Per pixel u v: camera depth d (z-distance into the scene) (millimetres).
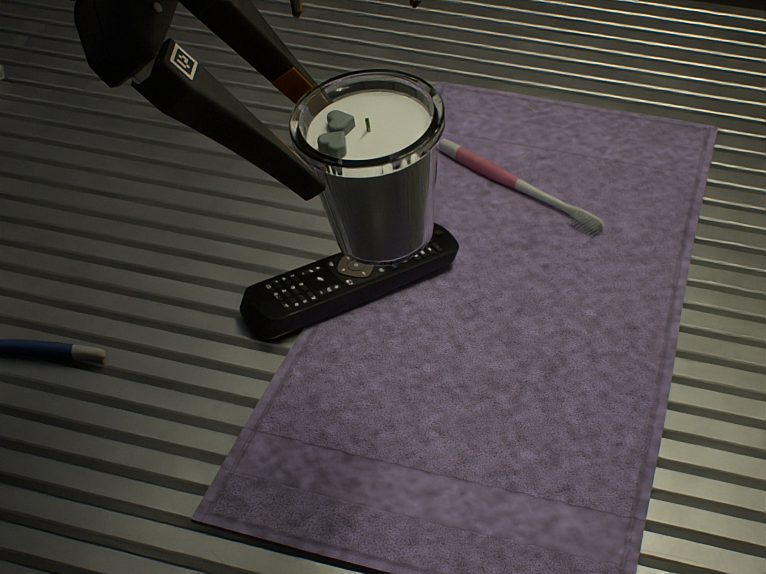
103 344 1079
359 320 1087
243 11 781
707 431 997
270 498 936
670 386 1030
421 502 935
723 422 1005
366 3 1536
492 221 1195
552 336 1074
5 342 1046
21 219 1199
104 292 1117
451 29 1488
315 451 972
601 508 932
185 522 930
